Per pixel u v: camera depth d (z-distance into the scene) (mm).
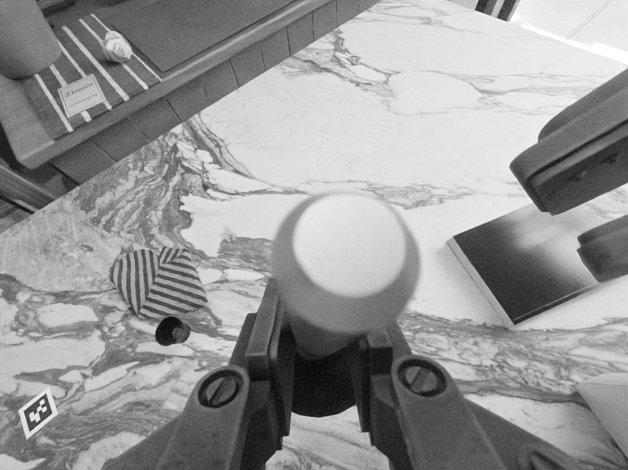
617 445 308
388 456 60
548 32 1977
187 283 435
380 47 689
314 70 671
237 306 420
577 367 344
